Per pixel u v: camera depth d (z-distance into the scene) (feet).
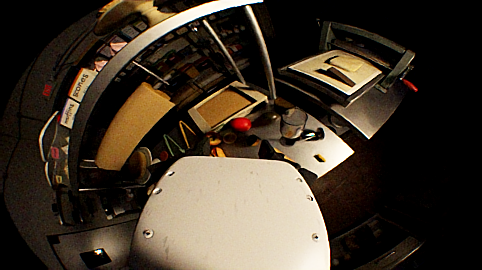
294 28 2.133
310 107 3.083
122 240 2.929
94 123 3.857
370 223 1.634
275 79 1.456
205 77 4.661
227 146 1.556
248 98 1.440
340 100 0.862
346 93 0.794
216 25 2.138
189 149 0.388
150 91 0.566
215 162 0.267
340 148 1.026
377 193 2.284
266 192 0.177
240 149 1.481
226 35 2.276
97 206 3.233
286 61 1.421
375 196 2.296
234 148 1.514
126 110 0.598
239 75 1.392
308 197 0.178
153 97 0.612
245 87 1.418
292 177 0.227
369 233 1.453
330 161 1.057
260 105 1.418
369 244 1.340
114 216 3.287
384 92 0.691
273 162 0.289
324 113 2.888
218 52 3.185
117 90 2.634
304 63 1.006
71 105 0.294
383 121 0.774
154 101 0.644
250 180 0.205
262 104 1.412
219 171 0.229
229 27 2.165
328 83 0.880
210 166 0.247
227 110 1.528
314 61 0.948
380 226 1.363
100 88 0.304
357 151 2.921
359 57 0.617
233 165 0.256
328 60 0.860
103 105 3.621
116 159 0.877
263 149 0.461
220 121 1.535
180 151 1.873
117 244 2.538
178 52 2.921
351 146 3.041
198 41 2.782
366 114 0.892
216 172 0.225
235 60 4.200
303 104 3.183
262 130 1.414
